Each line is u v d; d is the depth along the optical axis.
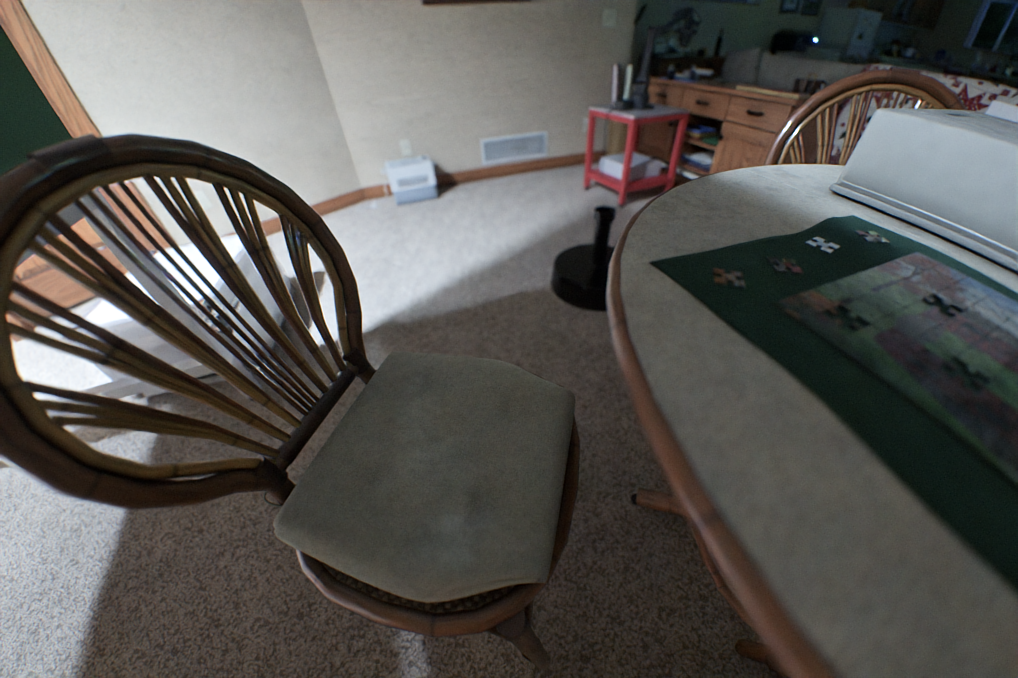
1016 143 0.300
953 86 1.276
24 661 0.592
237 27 1.707
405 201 2.576
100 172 0.299
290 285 1.665
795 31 4.176
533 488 0.438
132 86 1.514
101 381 1.305
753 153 1.848
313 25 1.946
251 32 1.762
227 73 1.774
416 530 0.402
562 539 0.440
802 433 0.206
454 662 0.654
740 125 1.867
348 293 0.593
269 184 0.461
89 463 0.281
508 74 2.502
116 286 0.314
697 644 0.651
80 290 1.757
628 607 0.712
